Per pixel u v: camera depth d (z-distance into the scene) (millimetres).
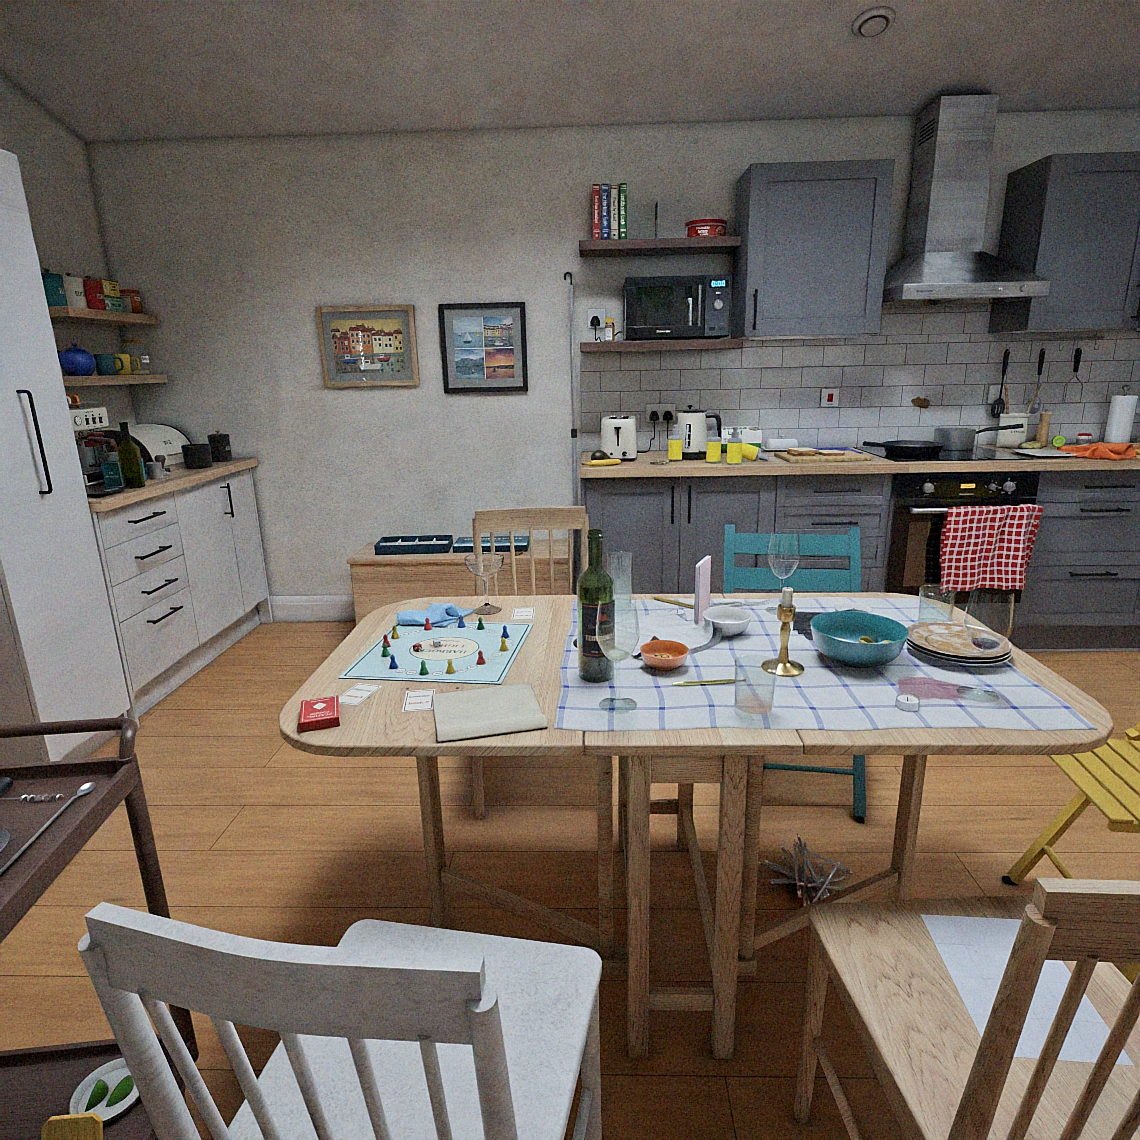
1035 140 3250
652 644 1505
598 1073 1162
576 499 3665
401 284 3497
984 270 3034
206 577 3307
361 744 1202
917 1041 967
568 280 3469
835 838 2083
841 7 2608
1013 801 2238
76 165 3311
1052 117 3223
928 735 1191
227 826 2197
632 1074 1405
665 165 3322
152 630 2903
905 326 3471
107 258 3505
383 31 2698
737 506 3164
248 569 3704
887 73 2959
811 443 3635
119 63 2851
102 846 2116
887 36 2753
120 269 3517
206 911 1853
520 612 1823
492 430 3675
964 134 3041
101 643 2604
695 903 1845
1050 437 3591
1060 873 1924
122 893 1923
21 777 1172
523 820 2195
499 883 1931
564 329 3531
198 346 3606
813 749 1173
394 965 583
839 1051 1443
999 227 3350
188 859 2052
